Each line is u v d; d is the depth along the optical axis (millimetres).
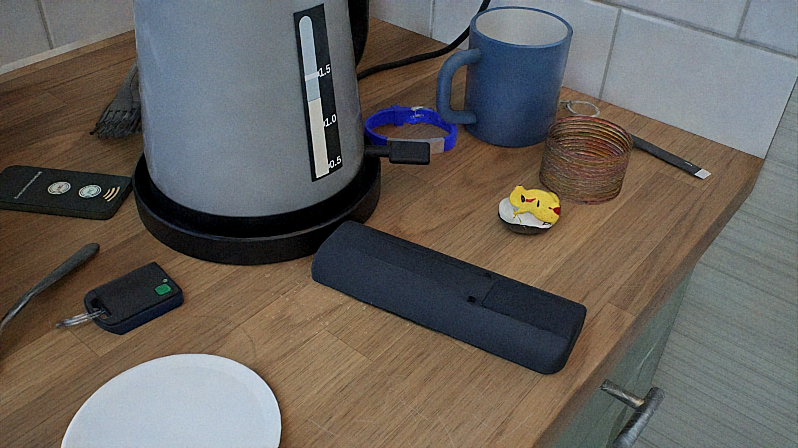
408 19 791
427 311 438
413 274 449
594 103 679
